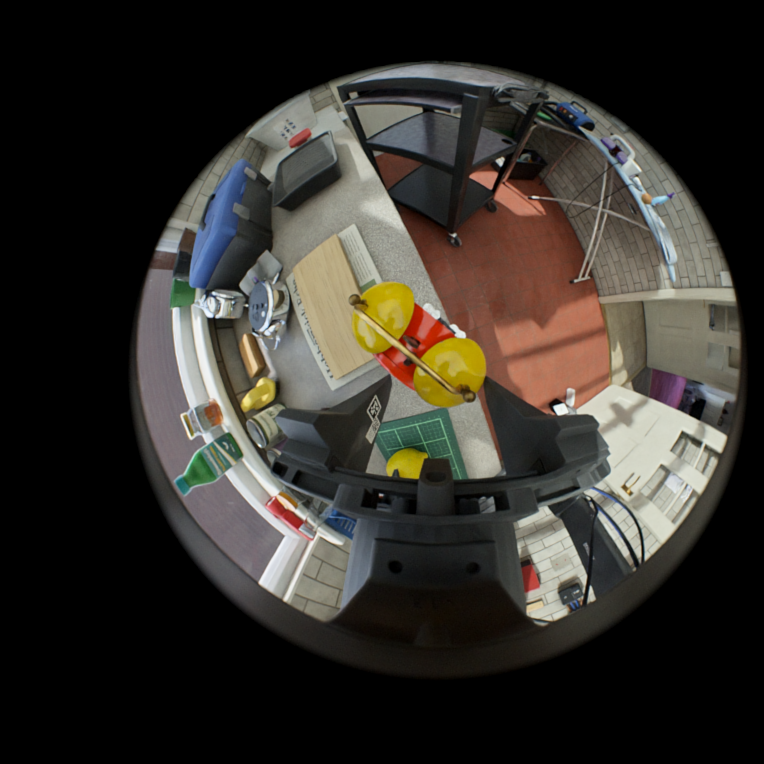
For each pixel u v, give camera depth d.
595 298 1.074
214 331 0.177
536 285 1.069
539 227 0.928
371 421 0.094
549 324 1.146
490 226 0.949
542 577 0.335
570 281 1.035
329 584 0.150
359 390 0.297
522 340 1.177
